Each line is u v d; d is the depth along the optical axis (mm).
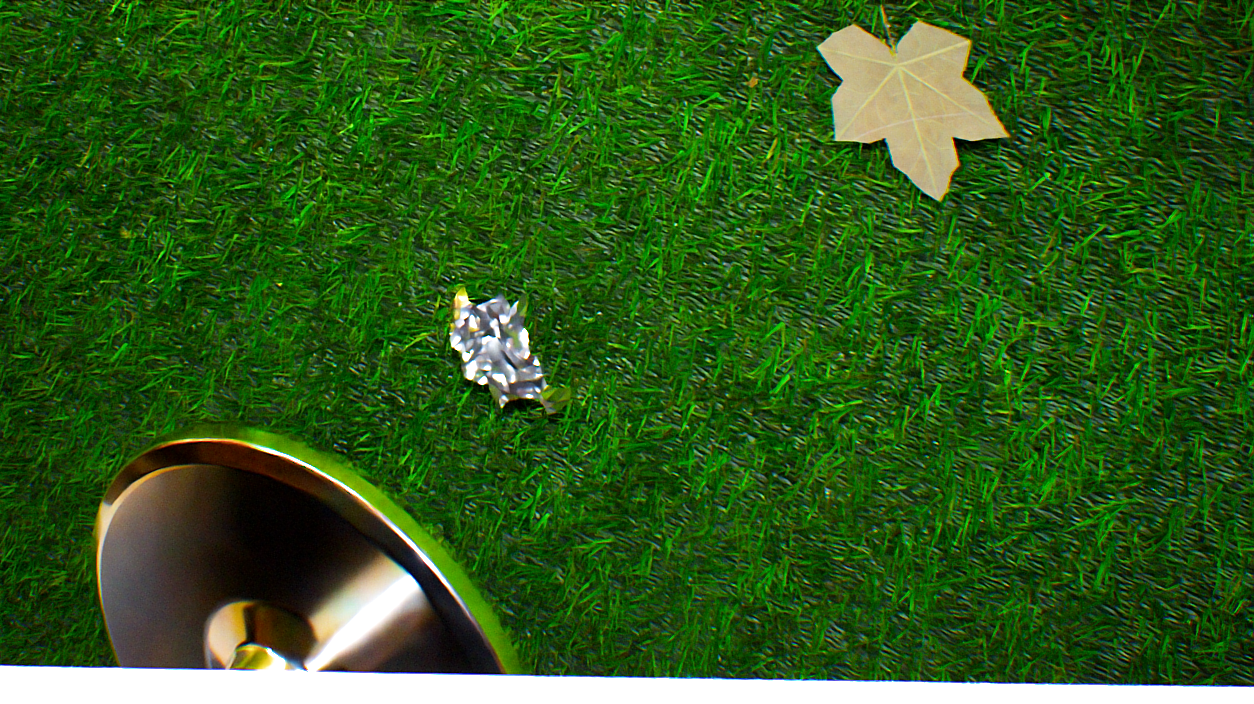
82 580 2129
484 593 1873
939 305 1612
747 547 1764
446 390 1846
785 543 1746
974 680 1710
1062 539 1632
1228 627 1595
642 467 1772
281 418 1932
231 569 1953
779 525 1742
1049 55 1509
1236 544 1570
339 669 1930
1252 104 1456
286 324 1900
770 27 1597
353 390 1882
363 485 1881
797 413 1699
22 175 1980
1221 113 1468
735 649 1804
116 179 1931
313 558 1906
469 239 1782
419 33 1735
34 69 1930
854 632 1735
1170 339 1527
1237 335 1516
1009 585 1652
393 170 1792
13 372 2051
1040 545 1643
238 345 1933
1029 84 1520
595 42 1667
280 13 1789
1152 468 1580
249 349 1924
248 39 1801
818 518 1720
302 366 1908
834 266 1631
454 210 1771
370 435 1901
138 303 1966
